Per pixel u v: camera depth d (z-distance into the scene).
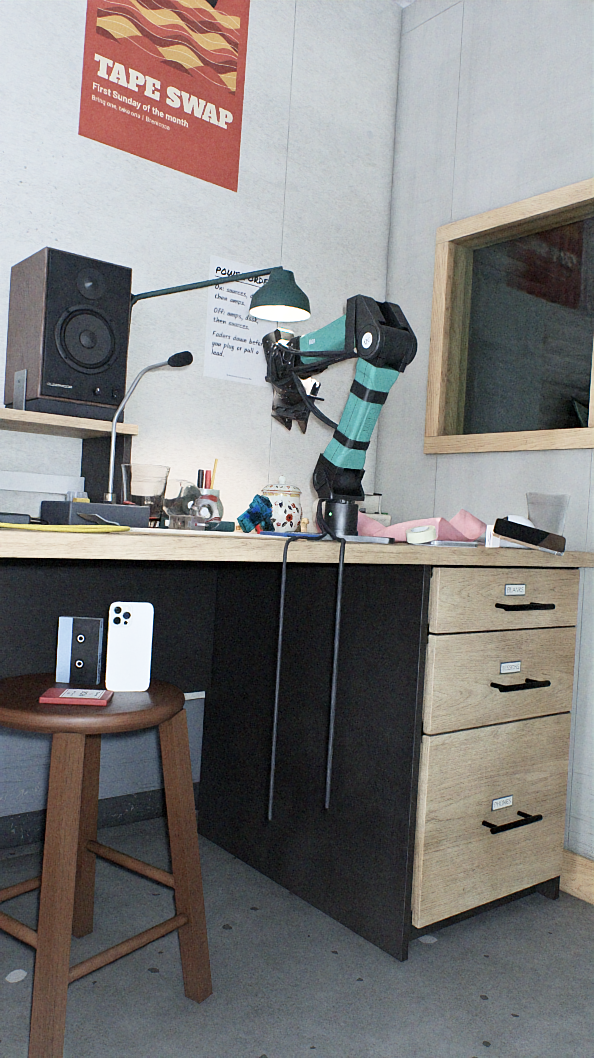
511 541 1.670
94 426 1.607
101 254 1.854
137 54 1.886
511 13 2.074
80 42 1.803
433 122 2.269
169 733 1.336
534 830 1.713
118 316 1.635
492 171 2.101
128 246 1.893
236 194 2.068
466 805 1.574
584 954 1.574
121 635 1.342
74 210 1.811
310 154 2.206
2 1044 1.215
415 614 1.514
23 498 1.768
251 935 1.573
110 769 2.054
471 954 1.550
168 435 1.977
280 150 2.145
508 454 2.027
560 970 1.511
